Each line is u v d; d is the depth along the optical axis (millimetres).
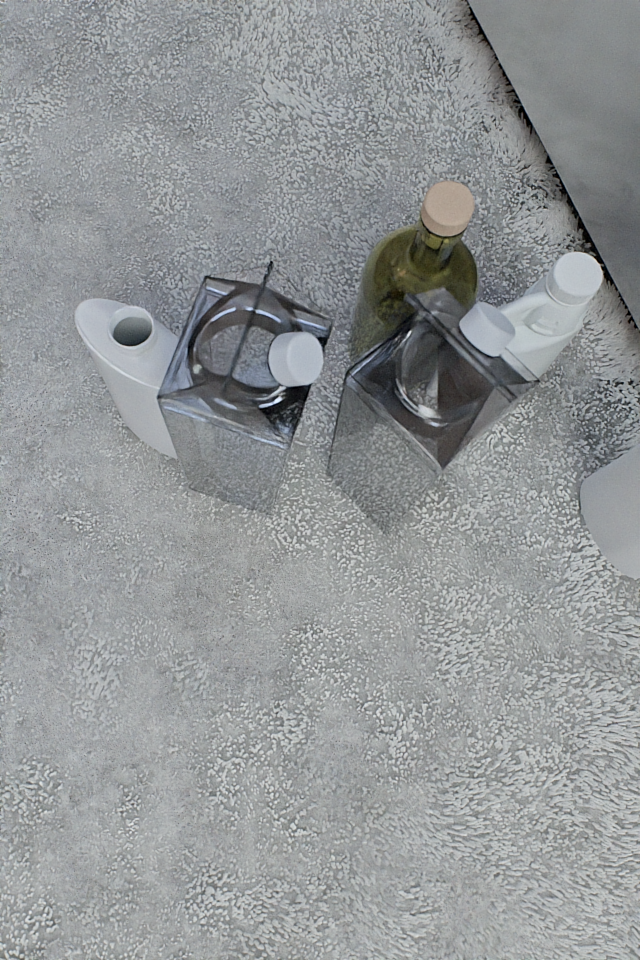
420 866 585
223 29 751
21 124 715
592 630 633
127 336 556
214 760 595
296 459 654
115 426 653
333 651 618
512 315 545
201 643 615
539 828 592
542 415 675
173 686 606
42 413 652
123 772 590
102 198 702
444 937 574
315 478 651
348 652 619
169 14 752
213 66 740
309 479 649
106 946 561
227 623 619
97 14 748
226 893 572
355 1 766
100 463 645
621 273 631
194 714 602
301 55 747
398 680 616
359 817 591
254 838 584
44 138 713
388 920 572
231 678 610
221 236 698
